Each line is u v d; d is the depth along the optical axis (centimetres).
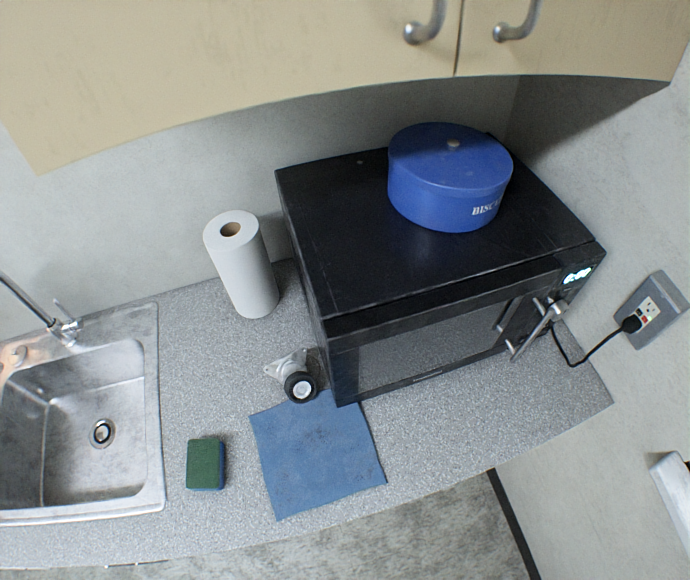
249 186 71.9
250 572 116.5
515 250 50.2
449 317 48.5
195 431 65.5
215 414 67.6
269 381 71.4
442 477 57.6
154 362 74.8
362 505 56.0
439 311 46.2
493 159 49.8
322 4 22.1
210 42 22.2
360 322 44.9
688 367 42.9
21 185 53.5
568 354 69.2
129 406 86.3
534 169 71.8
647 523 52.1
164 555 51.1
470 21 25.2
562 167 63.2
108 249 72.4
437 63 28.0
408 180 49.4
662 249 45.0
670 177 40.1
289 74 26.0
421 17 24.3
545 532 94.0
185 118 26.3
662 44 28.9
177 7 19.5
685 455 43.7
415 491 56.6
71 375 82.8
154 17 19.5
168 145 59.2
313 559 119.2
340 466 60.1
